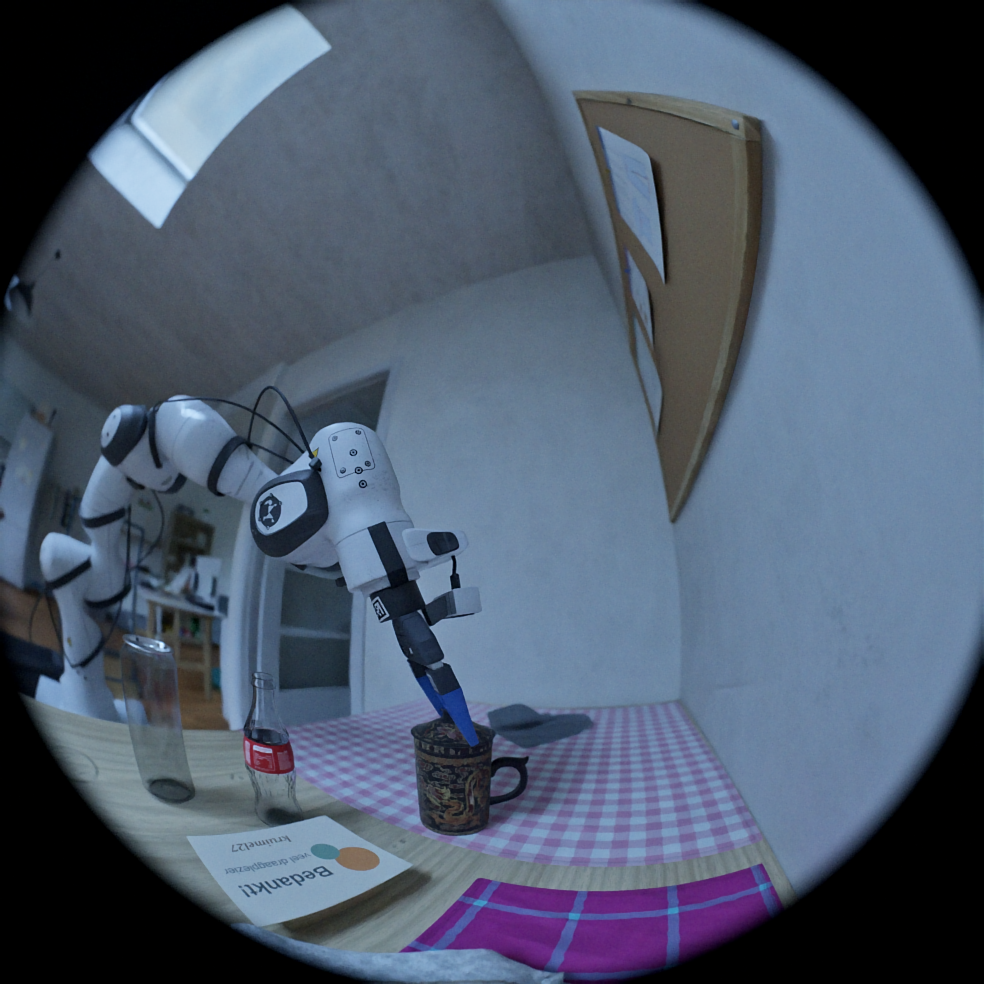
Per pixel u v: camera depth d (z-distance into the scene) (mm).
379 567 284
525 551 960
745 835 93
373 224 1205
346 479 307
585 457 1003
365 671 981
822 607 138
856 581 102
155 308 1234
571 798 266
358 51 321
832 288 88
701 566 522
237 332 1693
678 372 484
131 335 1331
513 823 218
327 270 1418
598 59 143
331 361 1829
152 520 2844
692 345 372
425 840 176
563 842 173
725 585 380
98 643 225
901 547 65
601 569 861
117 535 327
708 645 447
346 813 198
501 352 1302
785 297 141
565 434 1057
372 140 781
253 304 1515
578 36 117
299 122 586
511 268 1501
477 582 975
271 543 281
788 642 181
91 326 996
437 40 342
